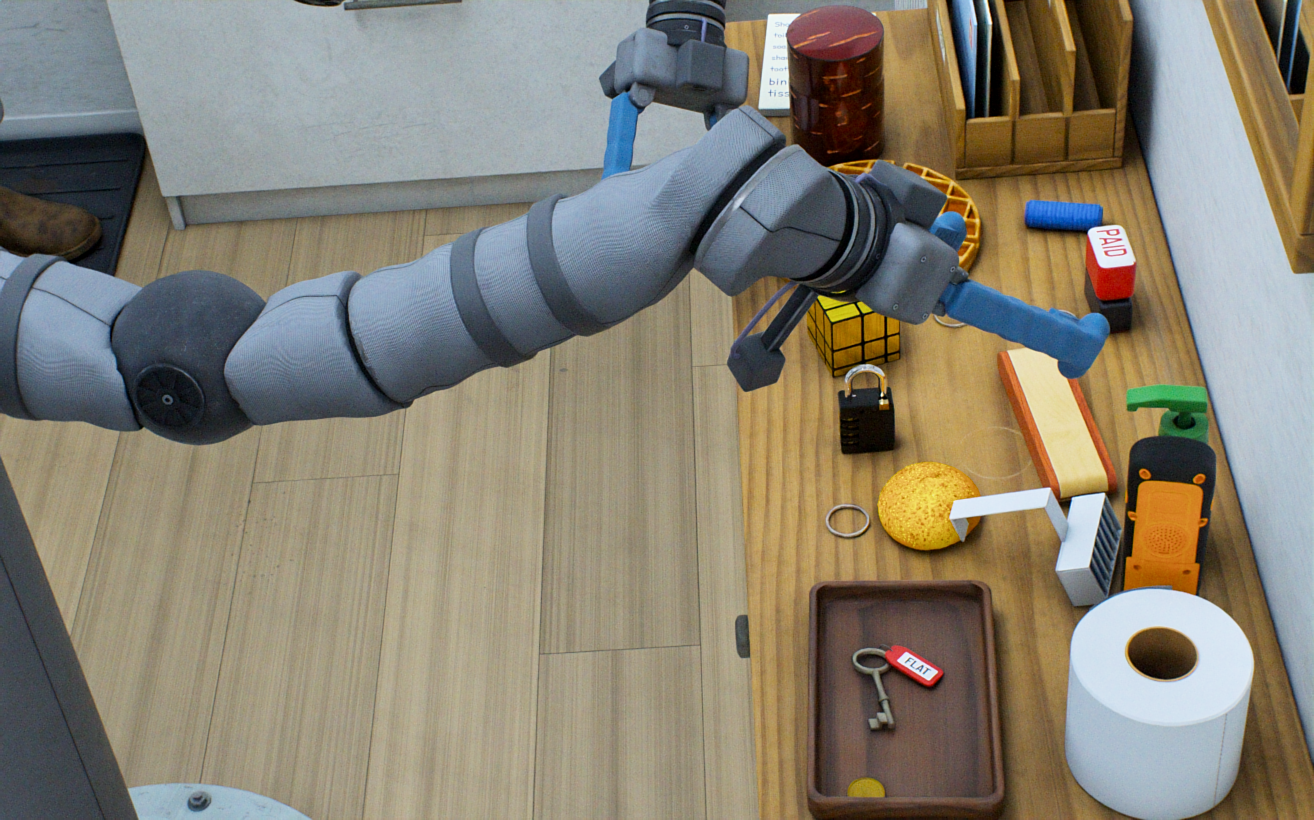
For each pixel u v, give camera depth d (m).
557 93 3.132
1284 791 1.448
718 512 2.807
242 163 3.210
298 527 2.846
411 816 2.504
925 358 1.772
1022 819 1.448
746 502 1.673
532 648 2.668
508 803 2.506
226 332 1.258
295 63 3.096
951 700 1.514
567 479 2.871
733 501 2.819
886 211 1.247
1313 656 1.460
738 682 2.606
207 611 2.754
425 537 2.816
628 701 2.598
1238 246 1.604
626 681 2.620
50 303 1.272
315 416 1.269
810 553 1.630
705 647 2.648
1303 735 1.480
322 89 3.125
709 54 1.755
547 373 3.021
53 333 1.263
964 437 1.704
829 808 1.443
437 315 1.219
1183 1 1.748
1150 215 1.878
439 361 1.233
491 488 2.870
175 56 3.088
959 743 1.488
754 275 1.197
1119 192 1.903
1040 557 1.610
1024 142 1.906
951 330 1.794
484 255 1.210
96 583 2.803
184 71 3.104
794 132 1.955
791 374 1.771
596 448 2.908
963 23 1.966
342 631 2.712
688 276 3.145
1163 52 1.842
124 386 1.263
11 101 3.443
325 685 2.652
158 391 1.255
